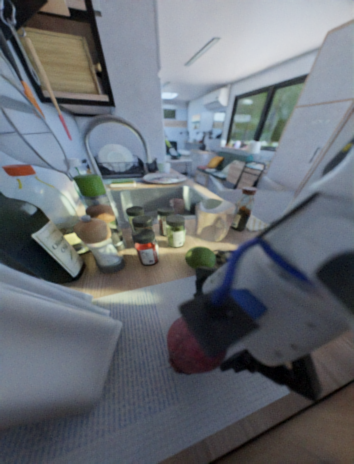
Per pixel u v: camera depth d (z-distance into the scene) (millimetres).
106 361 181
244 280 137
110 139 1147
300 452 113
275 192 1411
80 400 146
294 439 130
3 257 241
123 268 337
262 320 124
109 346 193
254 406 168
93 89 559
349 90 1172
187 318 94
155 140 1235
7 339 128
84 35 547
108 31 813
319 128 1397
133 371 191
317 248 76
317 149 1420
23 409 116
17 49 447
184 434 152
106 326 201
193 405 168
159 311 257
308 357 121
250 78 2436
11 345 128
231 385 182
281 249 97
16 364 126
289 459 111
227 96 2909
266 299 121
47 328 150
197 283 207
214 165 3397
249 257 136
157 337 224
